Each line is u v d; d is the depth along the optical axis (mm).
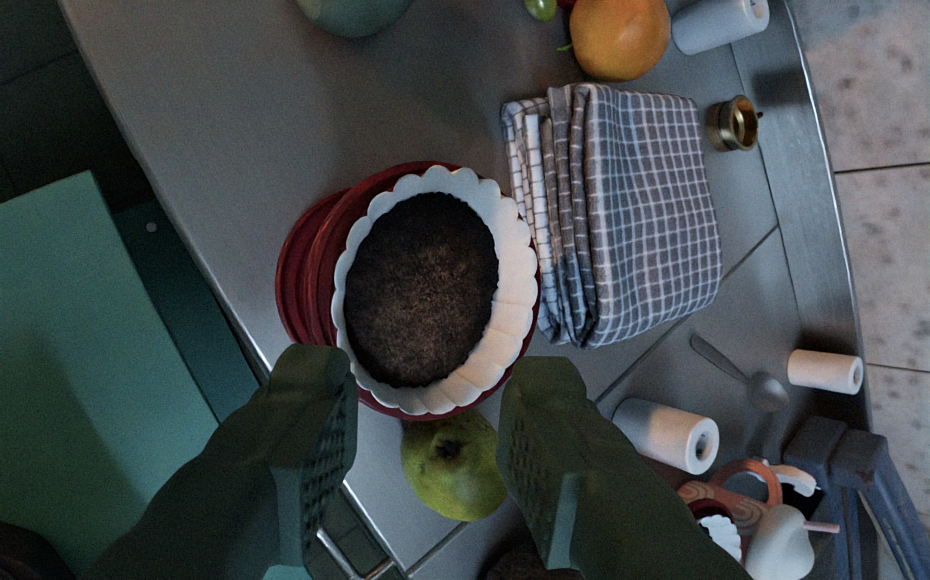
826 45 438
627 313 321
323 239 202
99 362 302
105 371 304
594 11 325
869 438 536
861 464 512
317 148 280
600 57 339
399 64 305
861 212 491
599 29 327
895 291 501
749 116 481
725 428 517
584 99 294
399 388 239
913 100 402
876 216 481
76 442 295
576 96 293
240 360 1027
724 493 446
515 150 342
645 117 339
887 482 507
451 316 241
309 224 274
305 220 272
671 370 461
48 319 285
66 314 291
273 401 101
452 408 231
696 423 363
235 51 254
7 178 795
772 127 508
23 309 277
